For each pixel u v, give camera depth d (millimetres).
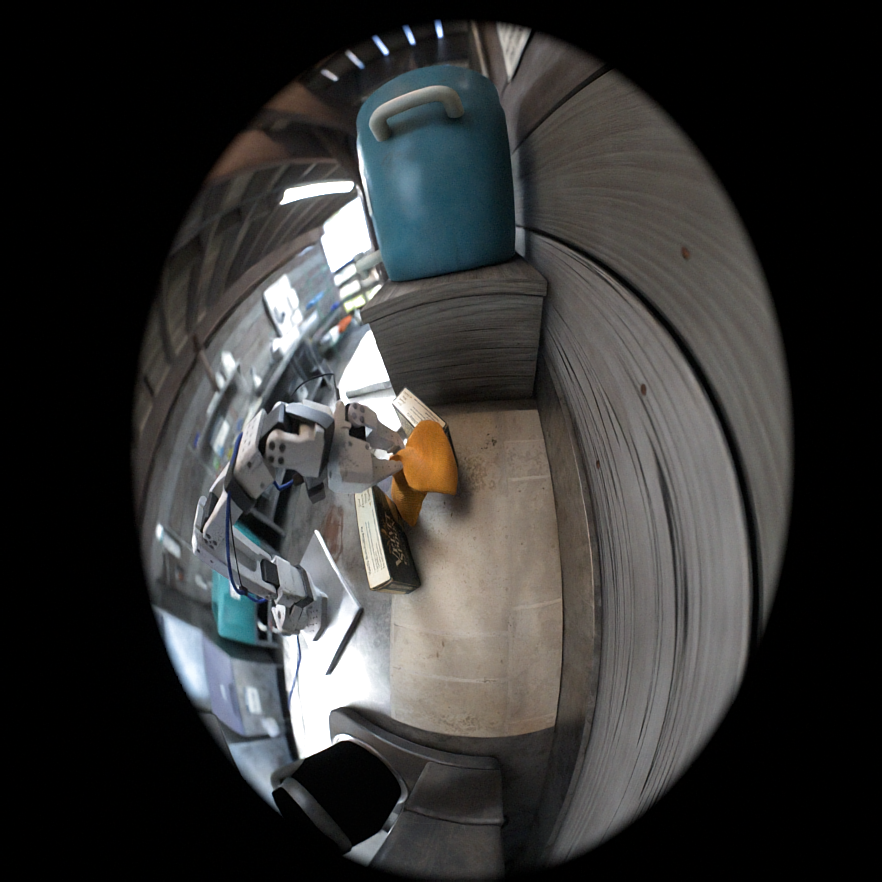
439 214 159
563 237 141
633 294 76
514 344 281
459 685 165
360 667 176
